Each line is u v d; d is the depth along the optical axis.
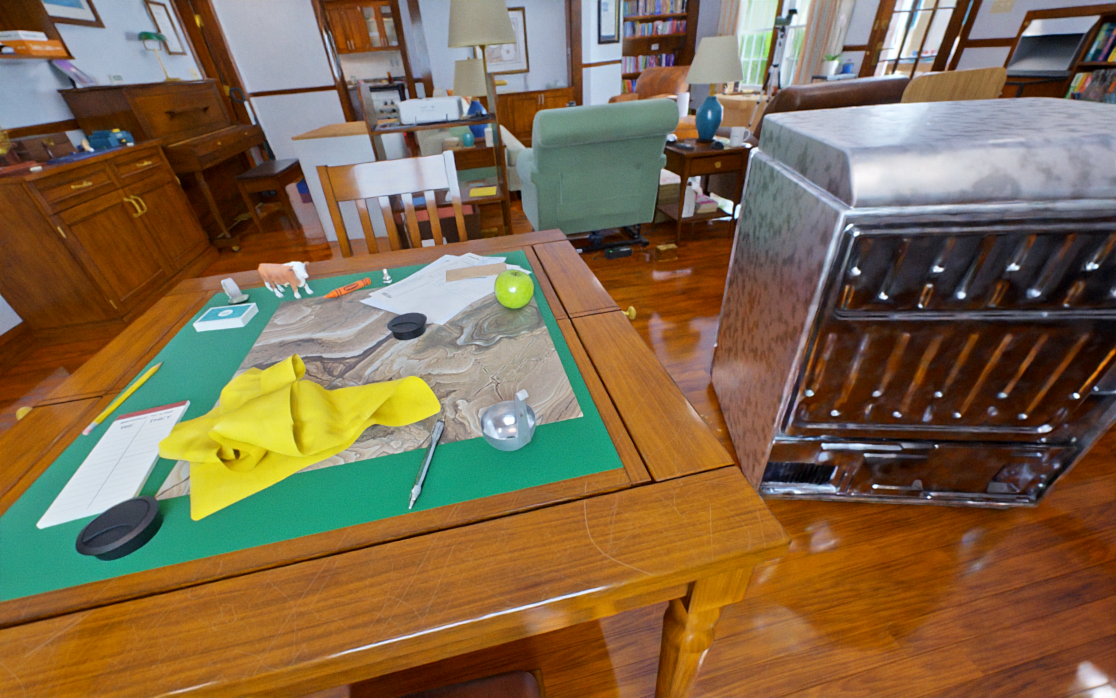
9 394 2.055
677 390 0.599
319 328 0.813
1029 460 1.113
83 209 2.312
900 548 1.160
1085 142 0.759
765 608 1.061
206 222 3.575
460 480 0.496
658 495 0.461
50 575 0.433
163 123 3.227
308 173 3.299
